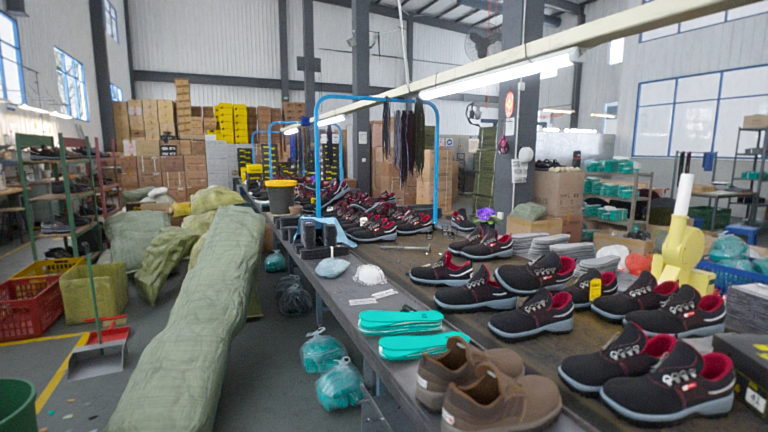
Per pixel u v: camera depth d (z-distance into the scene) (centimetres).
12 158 622.9
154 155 755.3
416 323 124.2
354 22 962.6
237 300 235.8
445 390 84.6
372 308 143.9
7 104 686.6
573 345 116.3
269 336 281.2
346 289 163.7
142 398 170.5
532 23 456.4
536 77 471.5
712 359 87.6
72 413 193.7
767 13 755.4
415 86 247.6
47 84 864.8
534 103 476.6
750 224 617.4
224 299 233.2
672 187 619.8
